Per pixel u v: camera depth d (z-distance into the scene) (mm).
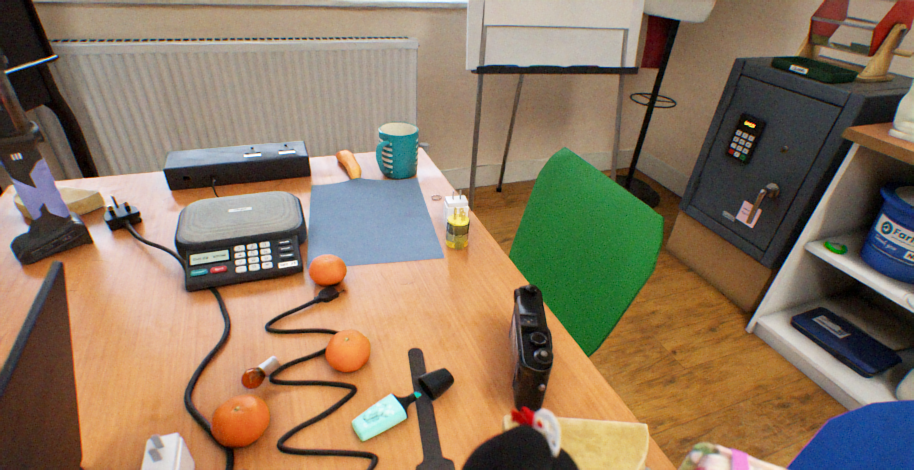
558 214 988
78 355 547
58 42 1546
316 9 1834
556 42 1740
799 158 1527
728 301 1874
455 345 595
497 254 767
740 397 1477
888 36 1423
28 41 1368
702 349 1643
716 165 1822
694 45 2398
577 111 2558
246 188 899
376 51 1917
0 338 561
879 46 1450
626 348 1626
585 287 904
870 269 1397
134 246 726
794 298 1704
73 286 643
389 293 671
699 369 1565
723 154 1786
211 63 1724
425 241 785
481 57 1688
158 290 647
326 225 806
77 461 406
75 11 1581
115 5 1610
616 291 831
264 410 468
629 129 2767
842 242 1519
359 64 1920
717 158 1813
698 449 305
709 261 1947
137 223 774
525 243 1081
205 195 867
